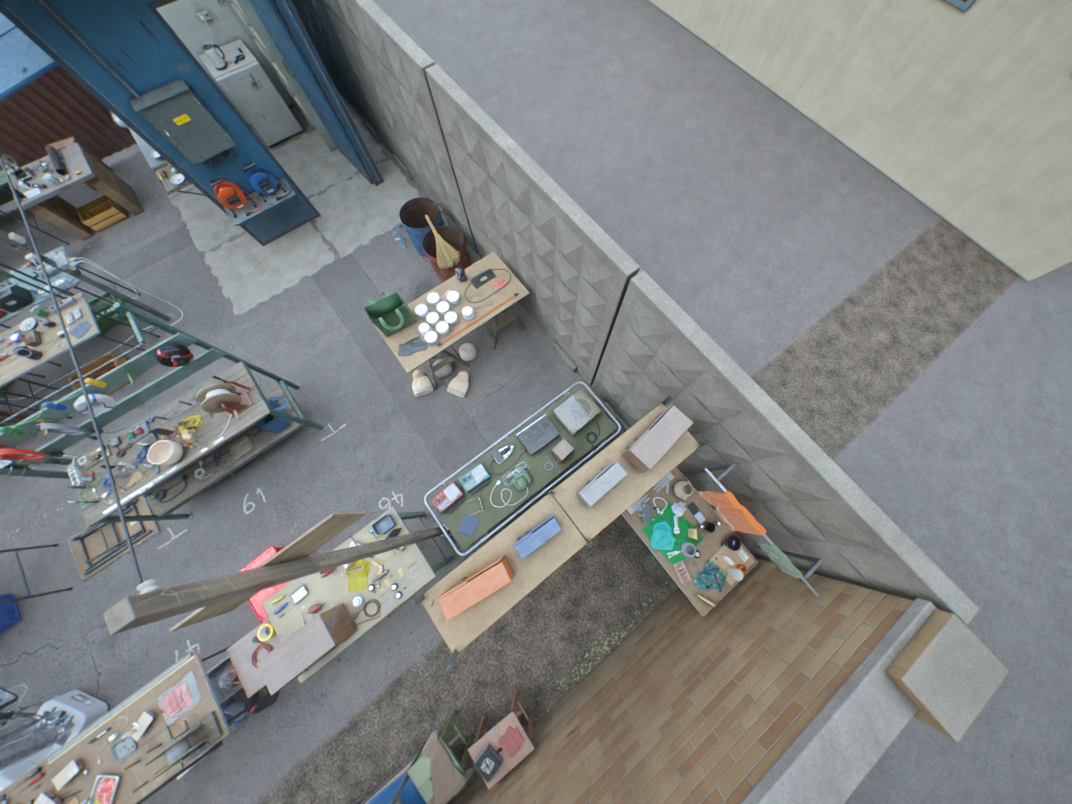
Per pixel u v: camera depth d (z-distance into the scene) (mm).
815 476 1694
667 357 2116
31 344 3132
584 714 2601
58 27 2425
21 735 2609
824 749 1341
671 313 1903
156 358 2541
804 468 1726
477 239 3926
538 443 3187
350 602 2569
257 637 2615
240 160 3614
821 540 1979
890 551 1582
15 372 3090
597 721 2424
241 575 1111
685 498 2664
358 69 3684
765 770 1406
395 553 2670
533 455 3240
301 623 2525
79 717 2803
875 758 1334
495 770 2494
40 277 3383
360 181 4723
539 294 3313
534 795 2217
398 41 2551
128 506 3444
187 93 2941
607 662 3027
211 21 4075
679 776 1644
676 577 2642
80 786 2243
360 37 3070
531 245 2809
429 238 3926
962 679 1348
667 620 2936
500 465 3210
